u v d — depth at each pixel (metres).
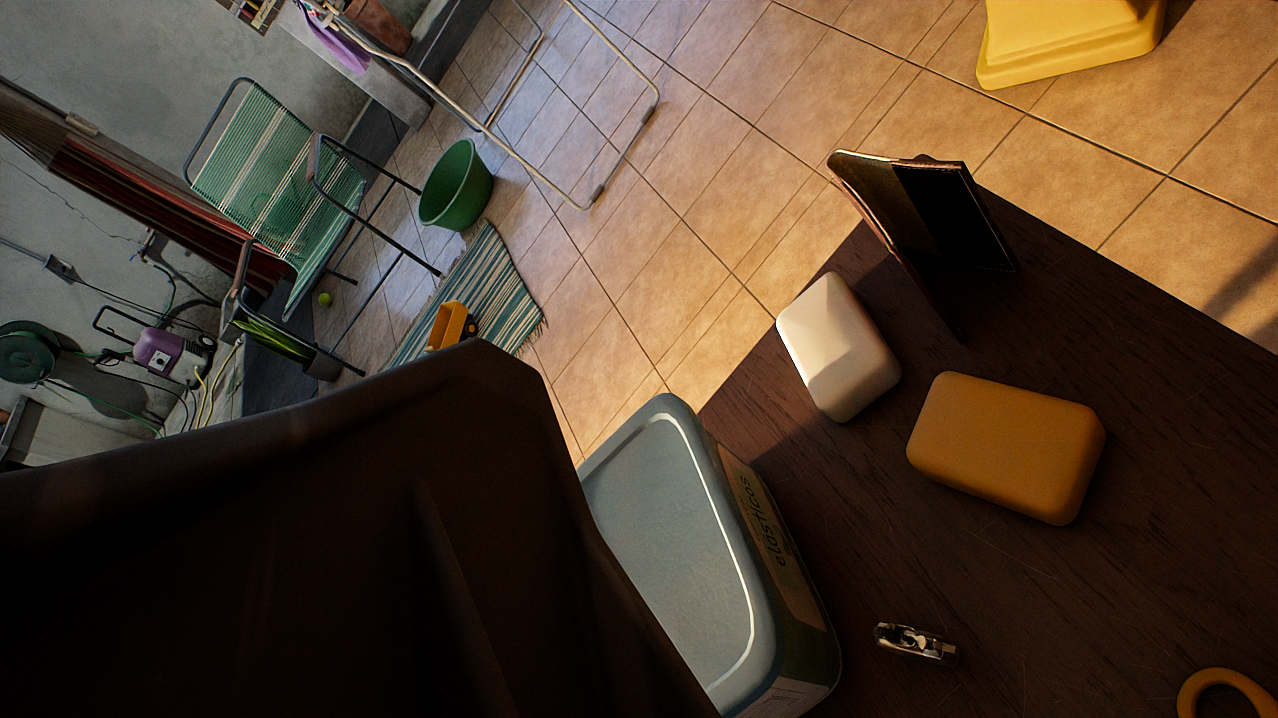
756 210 1.790
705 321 1.770
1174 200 1.134
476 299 2.637
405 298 3.118
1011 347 0.431
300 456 0.056
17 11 3.882
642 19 2.564
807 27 1.915
